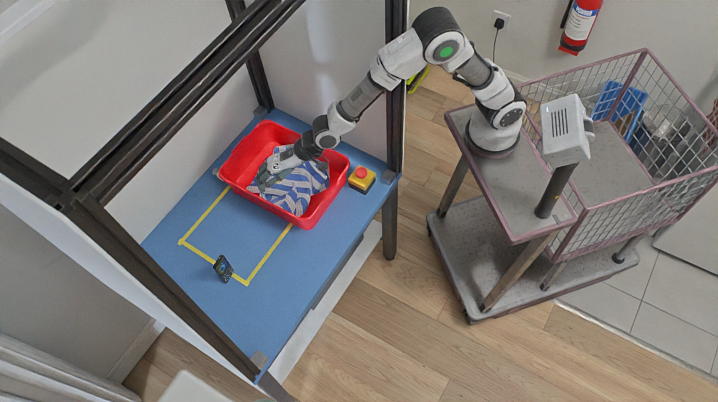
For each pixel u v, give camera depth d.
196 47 1.578
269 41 1.703
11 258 1.494
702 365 2.205
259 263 1.720
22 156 0.699
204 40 1.594
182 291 0.968
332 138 1.378
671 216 1.898
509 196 1.635
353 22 1.412
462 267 2.287
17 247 1.496
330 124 1.352
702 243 2.239
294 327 1.631
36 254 1.566
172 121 0.752
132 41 1.368
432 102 2.933
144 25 1.377
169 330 2.347
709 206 2.057
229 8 1.608
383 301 2.383
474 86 1.424
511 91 1.475
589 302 2.351
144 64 1.436
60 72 1.232
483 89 1.427
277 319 1.627
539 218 1.595
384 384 2.207
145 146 0.716
